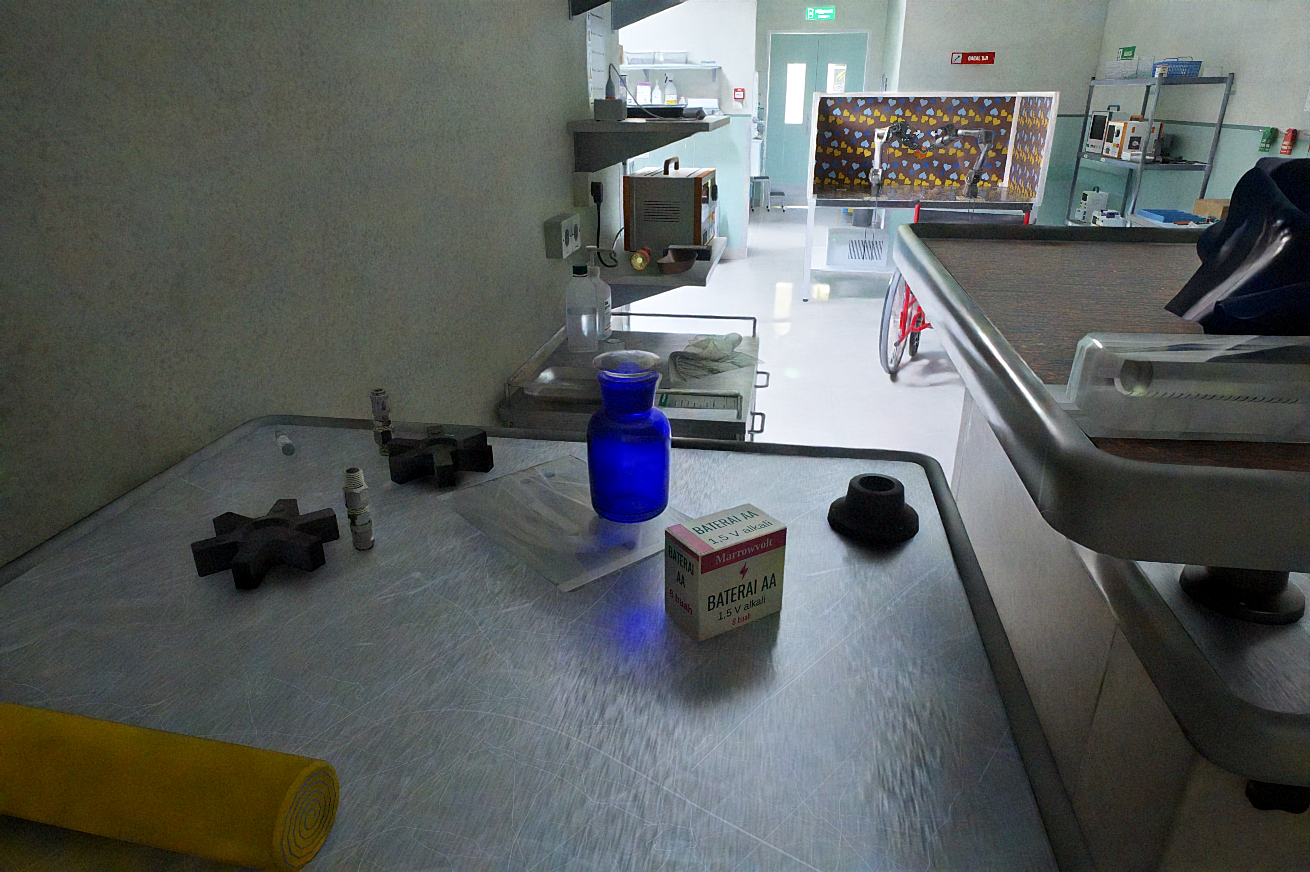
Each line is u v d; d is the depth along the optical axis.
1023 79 6.704
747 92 7.059
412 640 0.491
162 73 0.706
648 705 0.438
